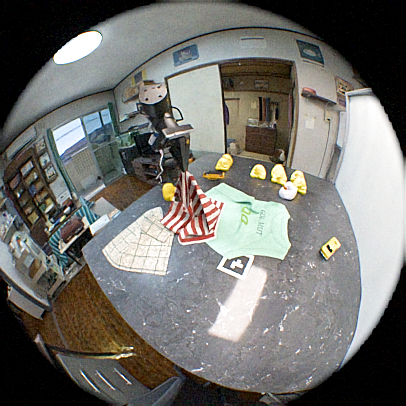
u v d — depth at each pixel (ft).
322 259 0.876
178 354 0.532
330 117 1.830
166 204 1.845
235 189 1.899
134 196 6.942
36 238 3.374
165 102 0.695
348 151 1.138
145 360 1.494
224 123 4.484
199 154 6.190
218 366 0.433
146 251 1.258
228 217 1.508
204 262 1.130
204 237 1.312
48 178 4.370
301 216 1.359
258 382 0.231
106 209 6.341
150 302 0.870
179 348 0.572
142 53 2.429
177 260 1.172
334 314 0.416
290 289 0.785
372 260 0.366
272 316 0.664
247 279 0.950
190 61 2.931
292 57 1.127
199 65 2.964
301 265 0.914
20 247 1.212
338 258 0.799
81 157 8.882
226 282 0.961
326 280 0.704
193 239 1.330
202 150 5.944
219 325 0.699
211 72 3.107
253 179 2.126
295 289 0.770
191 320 0.750
